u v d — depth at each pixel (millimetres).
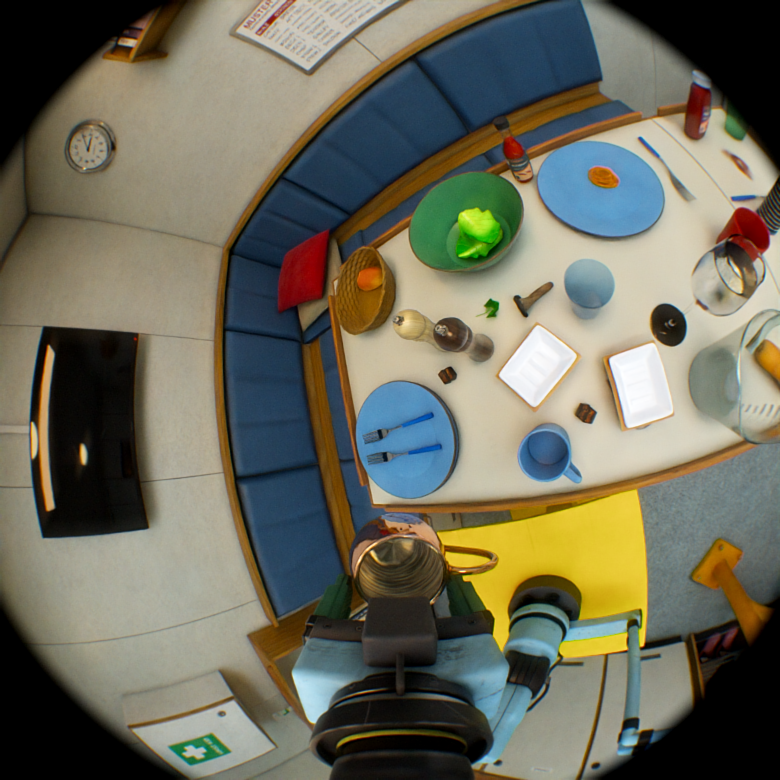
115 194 493
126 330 686
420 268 575
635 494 295
